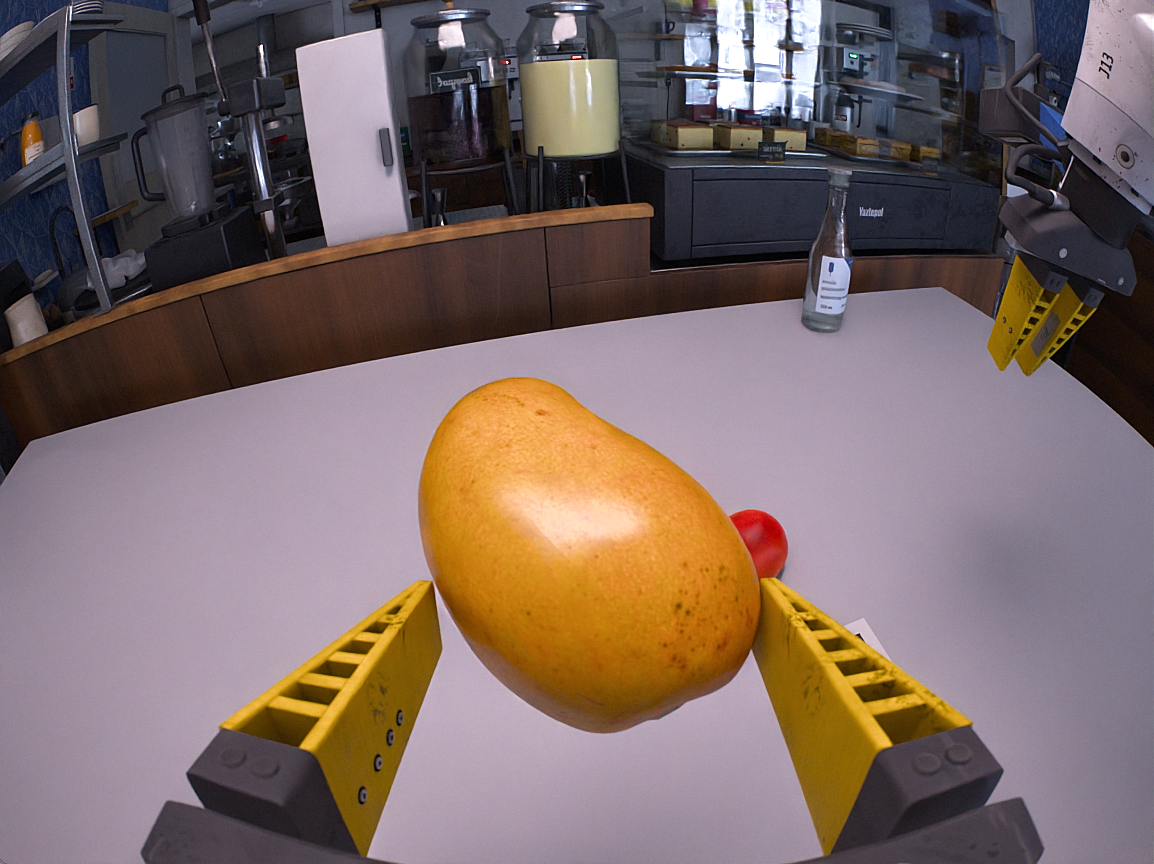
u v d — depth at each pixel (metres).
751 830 0.236
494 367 0.670
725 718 0.300
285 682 0.081
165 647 0.335
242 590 0.392
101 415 0.766
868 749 0.064
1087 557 0.342
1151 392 1.484
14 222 0.996
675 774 0.272
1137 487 0.395
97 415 0.764
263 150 0.729
